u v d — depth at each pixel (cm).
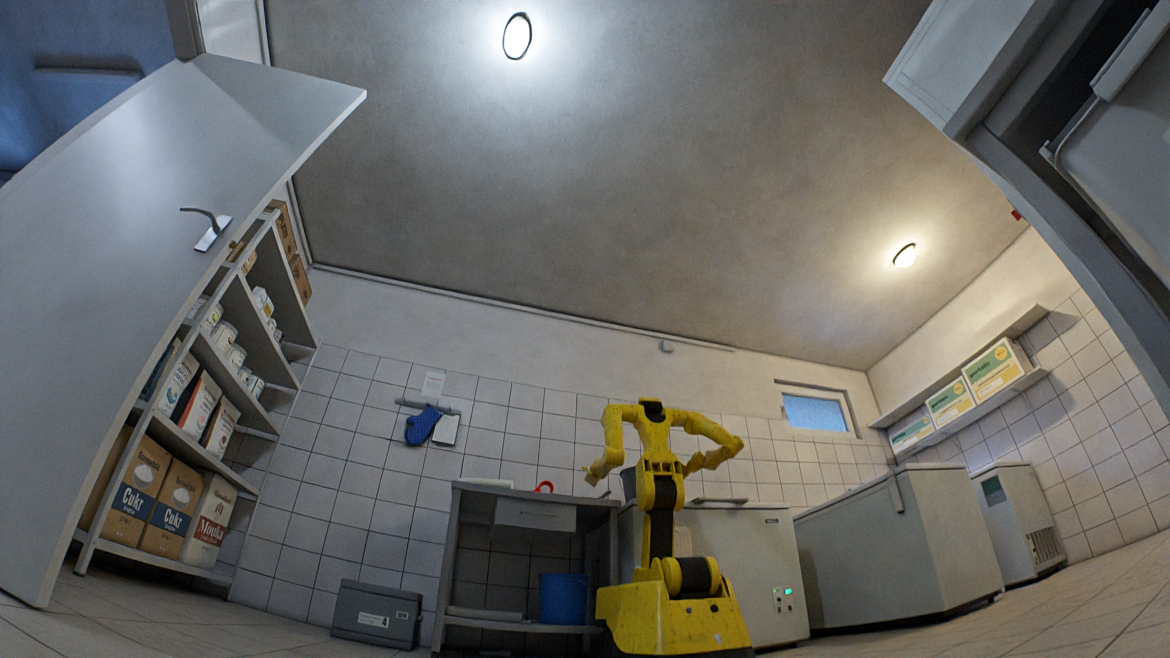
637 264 316.8
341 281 311.6
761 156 244.3
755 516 222.8
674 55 199.8
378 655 126.1
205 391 151.7
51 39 154.6
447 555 173.7
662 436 208.7
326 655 101.3
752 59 198.8
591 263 316.4
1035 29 40.7
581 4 180.3
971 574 159.0
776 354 409.2
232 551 173.5
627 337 367.4
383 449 245.5
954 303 339.2
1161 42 23.4
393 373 279.9
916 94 133.2
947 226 276.5
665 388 345.3
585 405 313.0
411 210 276.4
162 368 123.5
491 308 342.8
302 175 248.4
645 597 135.0
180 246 86.4
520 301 349.7
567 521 201.9
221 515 161.7
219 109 119.3
